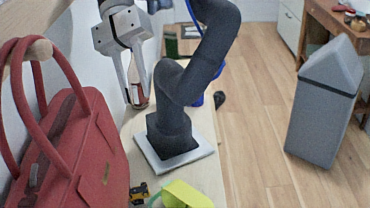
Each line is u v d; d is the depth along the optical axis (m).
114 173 0.426
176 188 0.729
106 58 0.963
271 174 1.974
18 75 0.267
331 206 1.710
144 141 0.975
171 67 0.779
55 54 0.354
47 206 0.279
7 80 0.376
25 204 0.278
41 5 0.445
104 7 0.608
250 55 3.397
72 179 0.319
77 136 0.373
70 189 0.310
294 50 3.192
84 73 0.730
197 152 0.926
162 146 0.905
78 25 0.687
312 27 2.908
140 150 0.957
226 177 1.978
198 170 0.880
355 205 1.688
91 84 0.788
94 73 0.820
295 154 2.073
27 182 0.305
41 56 0.290
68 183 0.311
